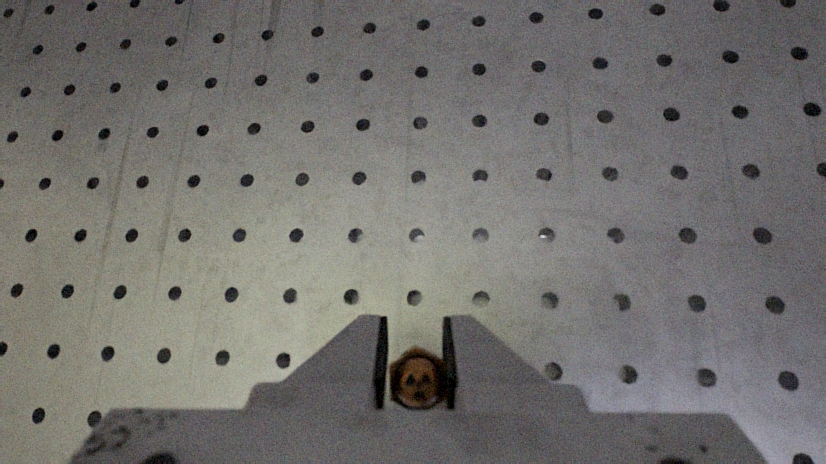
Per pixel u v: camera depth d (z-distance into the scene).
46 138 0.218
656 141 0.178
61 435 0.178
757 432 0.147
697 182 0.171
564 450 0.070
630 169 0.176
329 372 0.103
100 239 0.199
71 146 0.215
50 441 0.178
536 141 0.184
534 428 0.074
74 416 0.179
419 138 0.192
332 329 0.175
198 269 0.189
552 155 0.182
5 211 0.210
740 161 0.171
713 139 0.175
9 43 0.239
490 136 0.188
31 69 0.232
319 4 0.218
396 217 0.184
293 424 0.075
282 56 0.213
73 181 0.210
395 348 0.170
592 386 0.157
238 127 0.205
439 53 0.202
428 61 0.201
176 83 0.217
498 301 0.169
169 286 0.189
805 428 0.146
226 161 0.201
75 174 0.210
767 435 0.147
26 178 0.214
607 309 0.163
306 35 0.214
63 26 0.237
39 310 0.194
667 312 0.160
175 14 0.228
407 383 0.104
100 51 0.229
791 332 0.154
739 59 0.182
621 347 0.159
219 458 0.069
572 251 0.171
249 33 0.219
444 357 0.119
